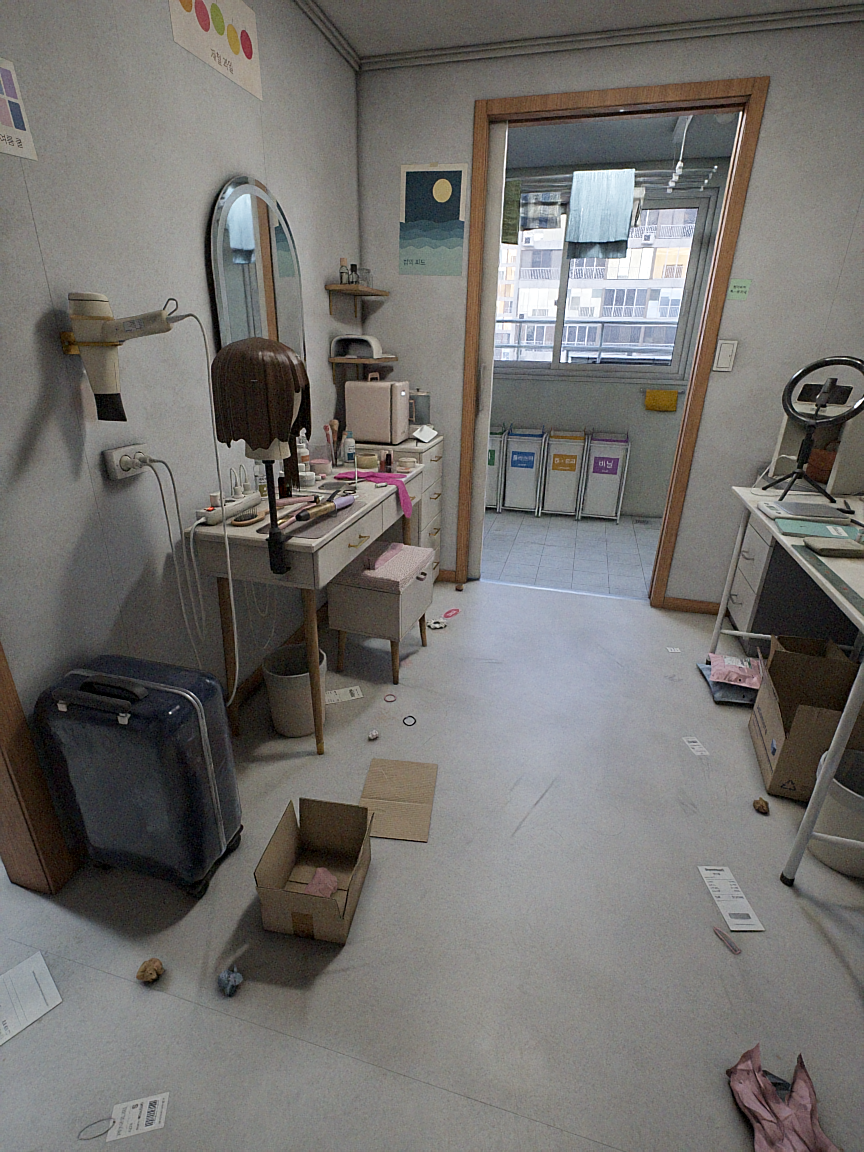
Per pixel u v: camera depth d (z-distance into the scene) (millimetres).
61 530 1250
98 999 1133
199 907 1319
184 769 1175
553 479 4167
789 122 2048
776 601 2304
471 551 3079
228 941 1246
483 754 1823
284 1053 1053
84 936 1250
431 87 2293
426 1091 1004
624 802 1644
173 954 1218
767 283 2243
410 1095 998
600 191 2871
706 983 1183
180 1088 1002
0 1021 1092
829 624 2283
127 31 1259
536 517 4282
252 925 1281
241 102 1663
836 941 1271
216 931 1266
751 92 2037
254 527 1592
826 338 2260
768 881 1410
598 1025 1106
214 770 1284
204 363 1644
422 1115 973
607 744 1880
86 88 1180
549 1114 977
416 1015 1117
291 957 1216
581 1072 1035
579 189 2885
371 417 2464
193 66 1463
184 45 1423
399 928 1281
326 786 1681
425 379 2740
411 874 1410
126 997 1137
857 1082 1028
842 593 1241
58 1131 945
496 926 1289
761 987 1177
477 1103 990
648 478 4244
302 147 2014
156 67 1348
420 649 2432
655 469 4207
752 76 2028
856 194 2074
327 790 1666
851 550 1445
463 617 2719
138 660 1310
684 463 2564
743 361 2364
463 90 2268
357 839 1411
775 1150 917
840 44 1940
